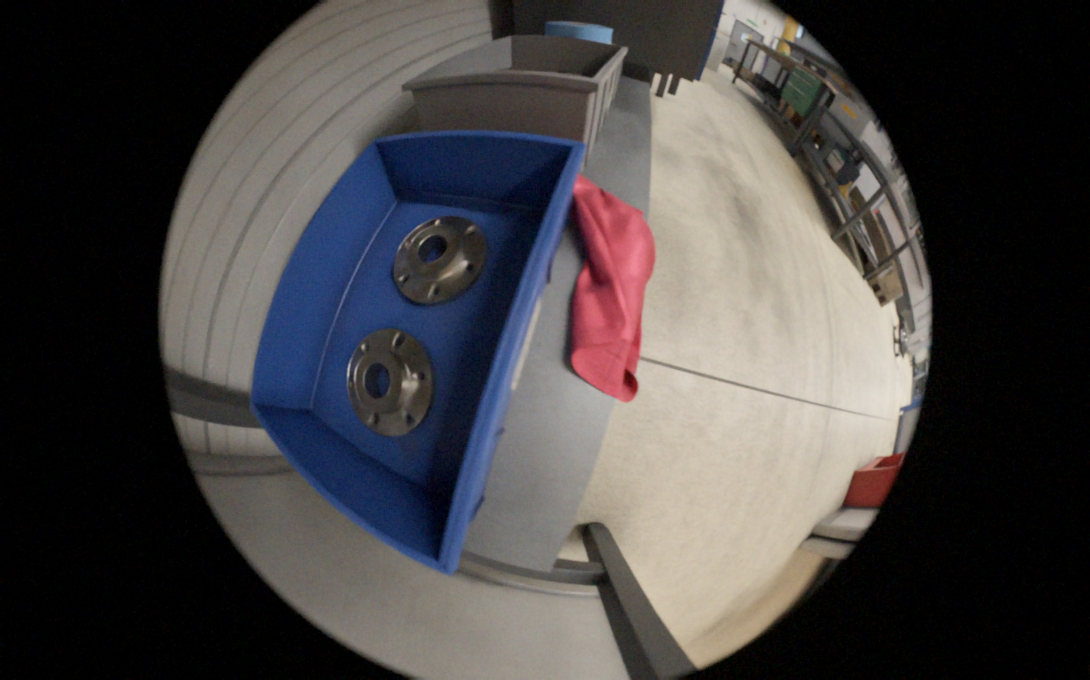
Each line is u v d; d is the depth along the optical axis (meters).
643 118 0.434
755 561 0.250
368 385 0.231
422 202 0.333
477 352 0.266
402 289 0.275
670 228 0.555
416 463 0.225
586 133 0.276
